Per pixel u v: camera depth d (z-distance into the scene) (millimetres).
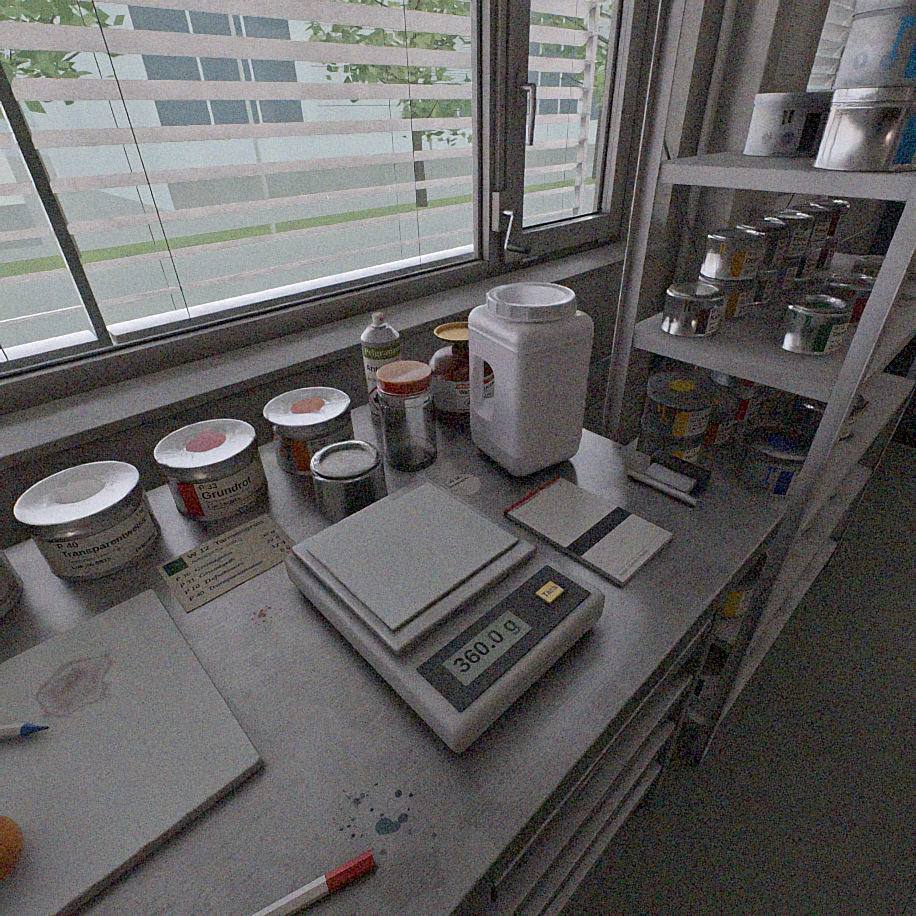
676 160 893
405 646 497
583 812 751
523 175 1480
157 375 996
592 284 1656
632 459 864
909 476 2346
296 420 804
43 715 497
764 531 713
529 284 784
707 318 961
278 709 511
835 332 879
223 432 778
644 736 840
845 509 1504
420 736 487
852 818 1229
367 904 385
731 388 1278
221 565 674
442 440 923
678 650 588
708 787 1290
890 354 905
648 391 1091
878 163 692
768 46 1540
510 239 1469
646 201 889
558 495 773
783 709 1453
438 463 863
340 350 1092
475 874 399
